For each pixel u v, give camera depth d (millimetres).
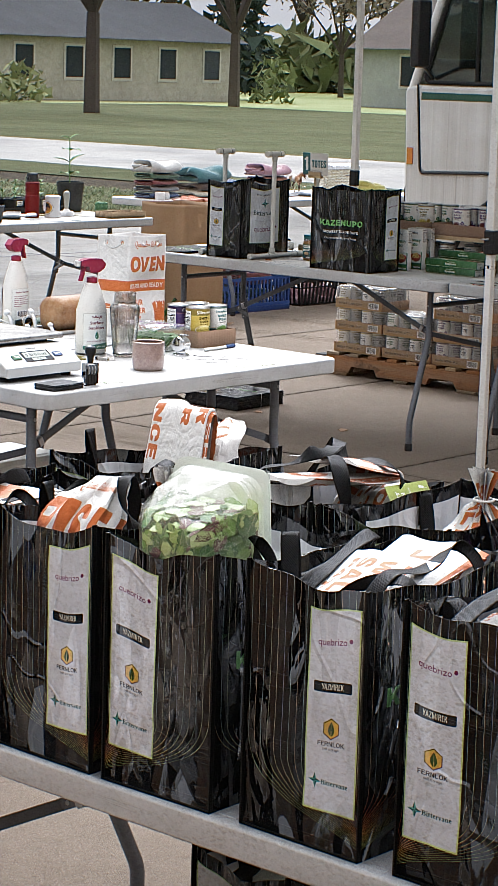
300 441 9310
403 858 2656
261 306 14221
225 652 2848
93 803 2998
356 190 9395
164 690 2897
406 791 2640
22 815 3588
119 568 2929
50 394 5593
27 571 3056
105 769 2992
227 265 9656
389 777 2729
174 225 12417
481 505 3249
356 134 11590
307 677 2730
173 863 4348
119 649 2945
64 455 3528
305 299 14608
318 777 2734
